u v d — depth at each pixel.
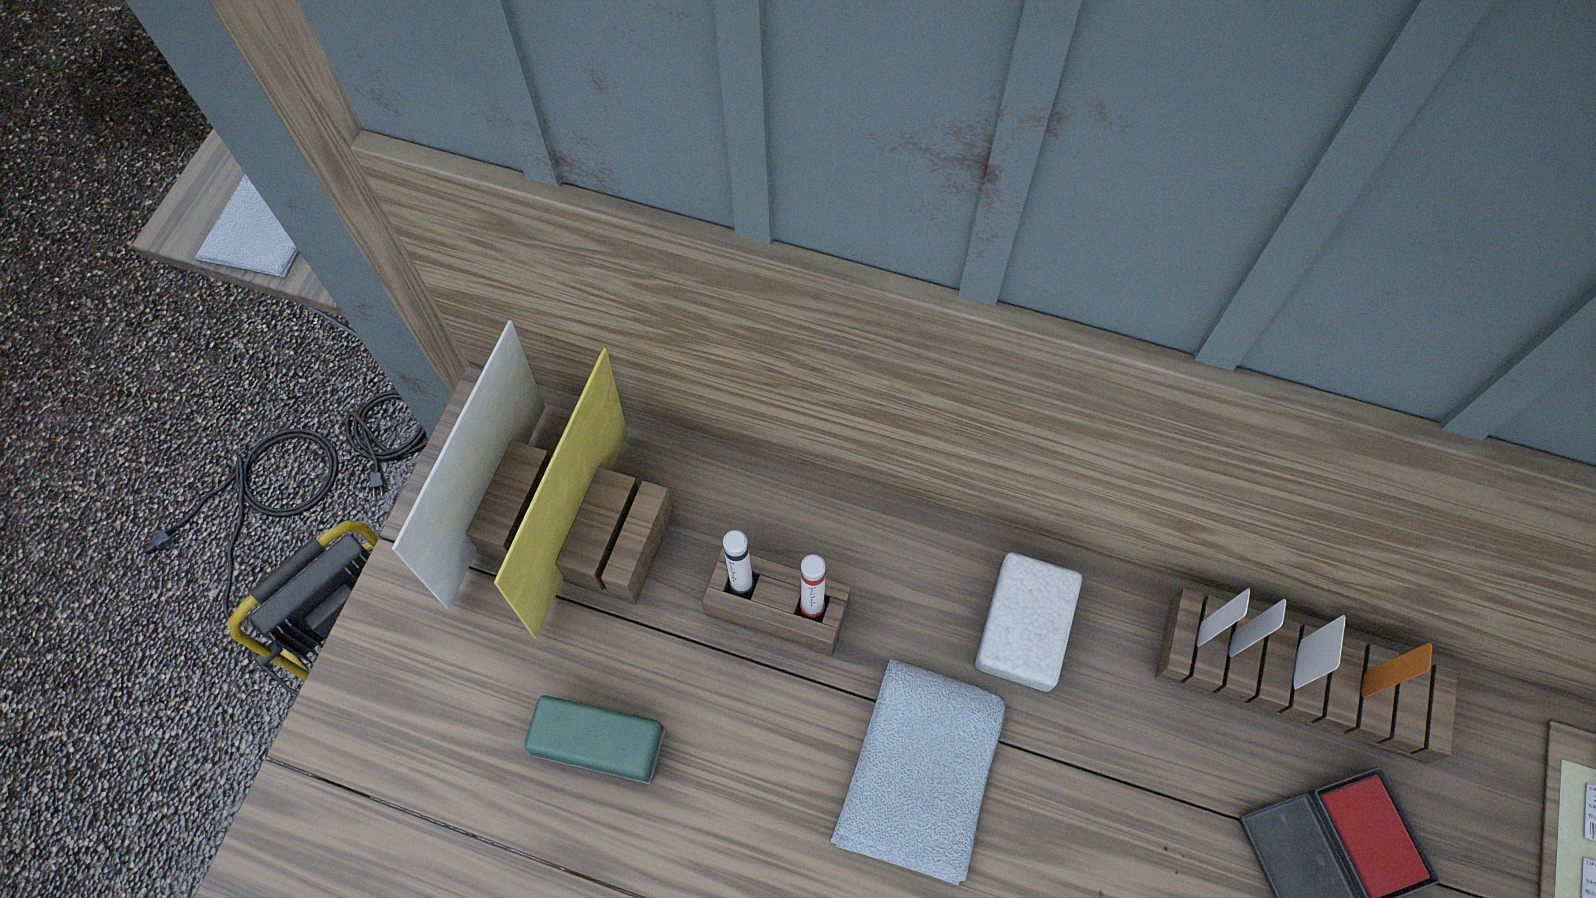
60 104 2.278
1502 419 0.632
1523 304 0.558
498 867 0.843
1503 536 0.716
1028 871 0.838
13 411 1.974
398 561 0.948
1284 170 0.533
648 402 0.973
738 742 0.881
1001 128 0.561
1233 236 0.584
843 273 0.710
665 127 0.659
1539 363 0.582
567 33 0.614
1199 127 0.527
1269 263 0.583
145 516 1.885
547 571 0.881
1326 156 0.508
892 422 0.856
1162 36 0.488
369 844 0.850
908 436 0.868
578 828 0.854
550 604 0.918
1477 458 0.652
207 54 0.749
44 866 1.645
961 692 0.876
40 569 1.846
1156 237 0.605
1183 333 0.672
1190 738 0.879
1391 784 0.846
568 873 0.841
